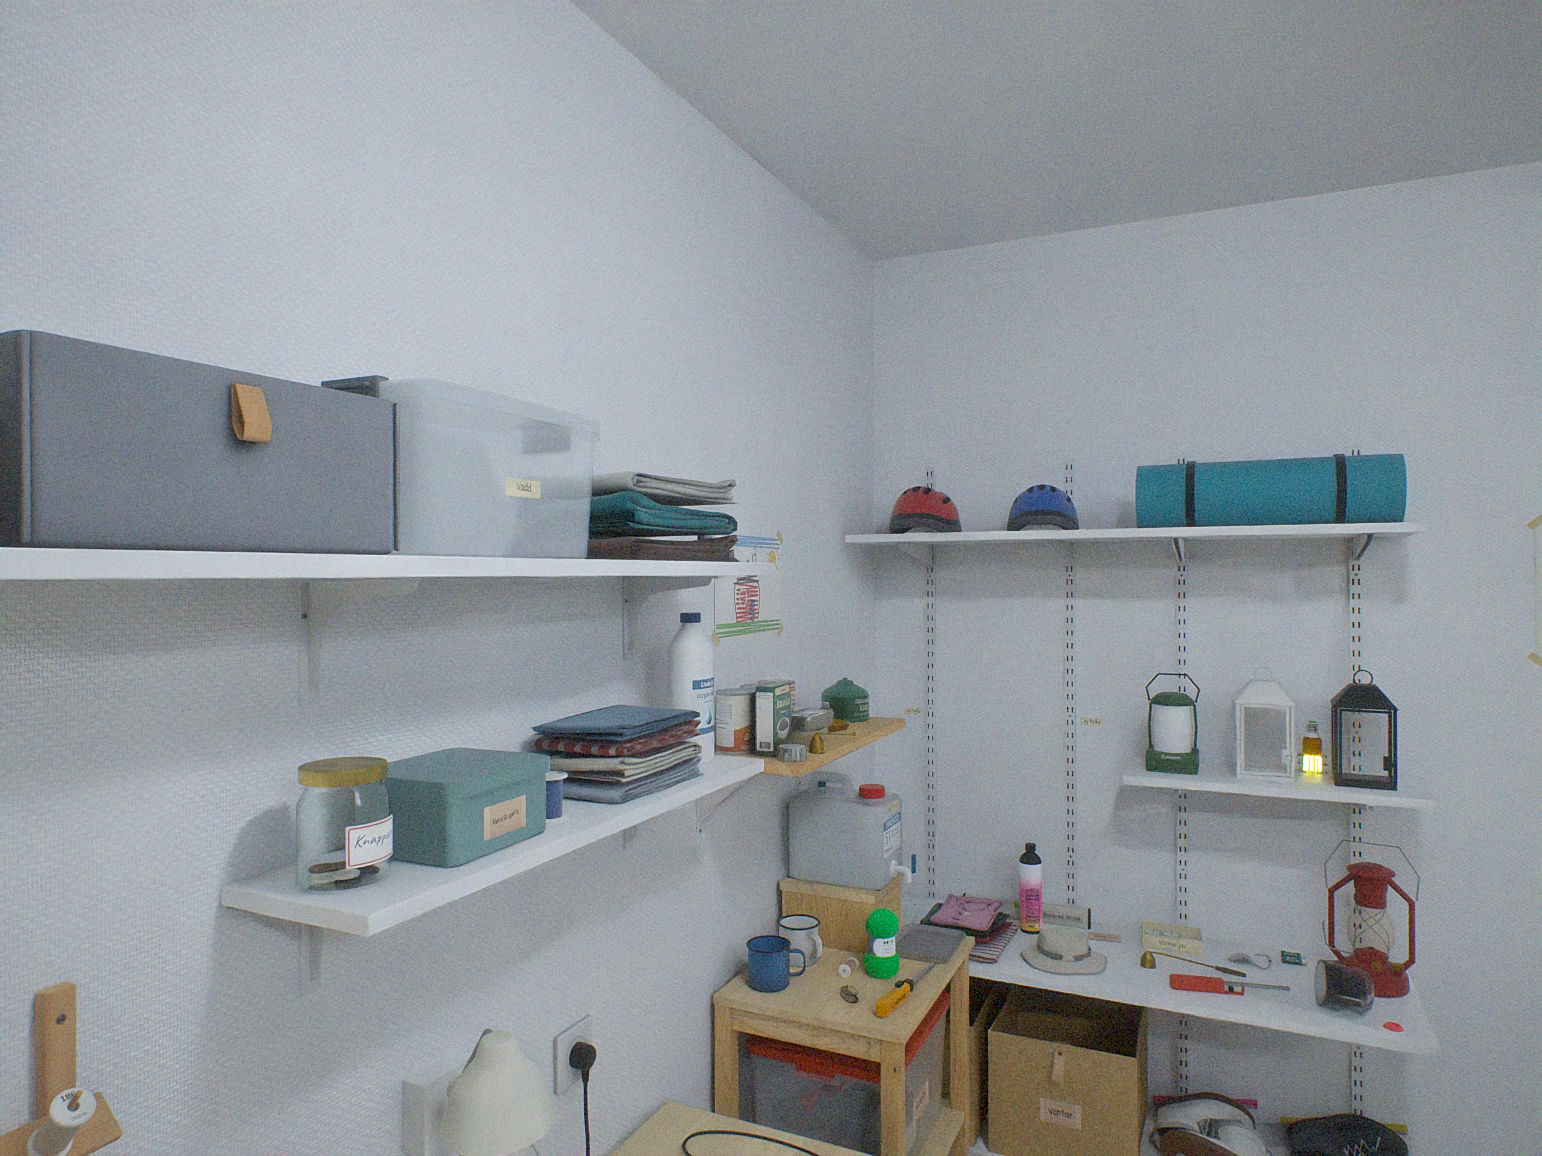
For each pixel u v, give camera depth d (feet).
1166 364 7.696
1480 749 6.823
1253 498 6.605
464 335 4.103
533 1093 2.992
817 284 7.572
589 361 4.896
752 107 5.854
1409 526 6.169
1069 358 8.014
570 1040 4.683
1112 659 7.874
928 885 8.490
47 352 2.056
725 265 6.206
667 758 4.518
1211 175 6.884
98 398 2.146
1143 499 6.905
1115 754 7.865
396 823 3.353
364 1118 3.618
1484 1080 6.816
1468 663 6.852
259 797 3.235
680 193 5.706
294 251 3.363
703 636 5.111
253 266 3.222
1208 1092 7.301
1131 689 7.812
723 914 6.150
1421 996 6.975
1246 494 6.620
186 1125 3.006
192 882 3.026
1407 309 7.004
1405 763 7.014
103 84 2.797
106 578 2.115
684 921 5.716
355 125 3.598
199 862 3.047
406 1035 3.802
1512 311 6.741
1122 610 7.840
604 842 4.997
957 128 6.141
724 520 4.870
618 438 5.123
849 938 6.579
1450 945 6.900
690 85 5.587
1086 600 7.960
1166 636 7.699
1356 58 5.323
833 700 6.894
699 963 5.874
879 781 8.727
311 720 3.417
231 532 2.423
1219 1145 6.671
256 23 3.235
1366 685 6.678
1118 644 7.854
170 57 2.973
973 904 7.711
